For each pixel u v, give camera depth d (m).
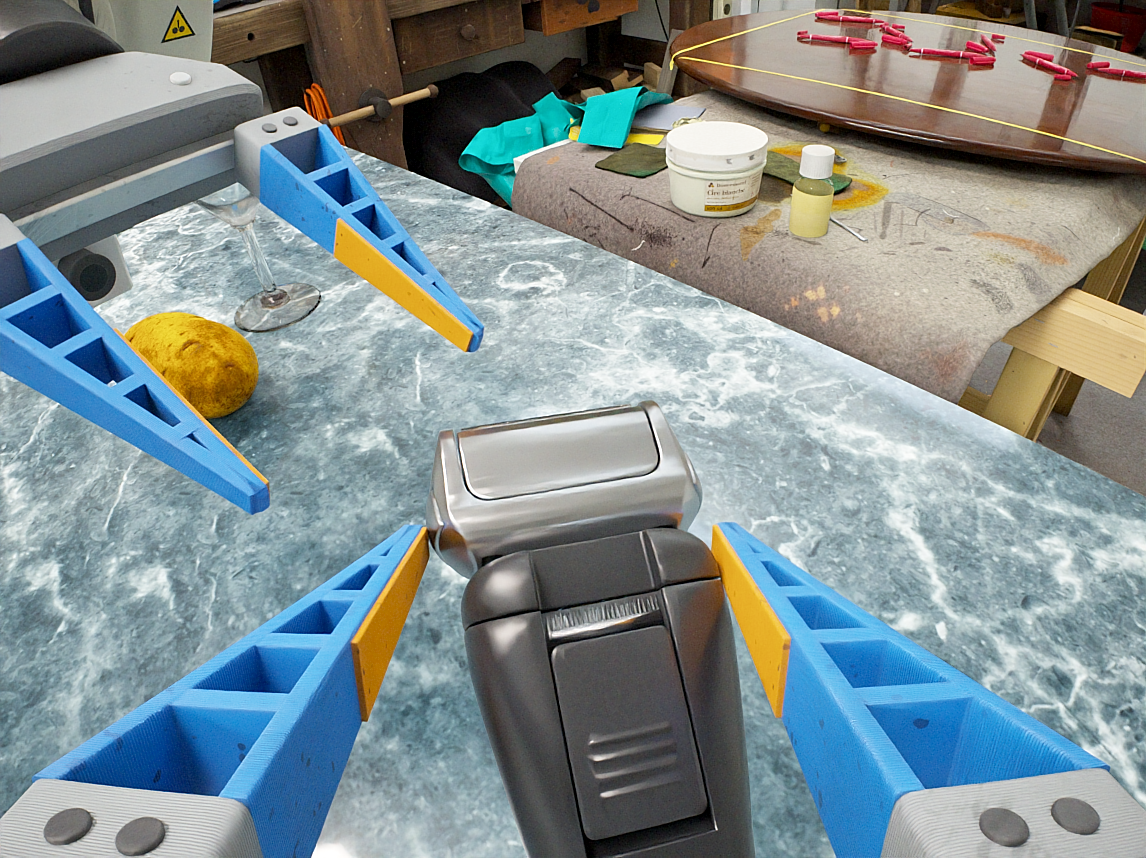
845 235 0.638
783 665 0.094
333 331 0.465
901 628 0.268
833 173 0.729
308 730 0.076
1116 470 1.362
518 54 2.552
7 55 0.151
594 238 0.759
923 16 1.222
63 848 0.051
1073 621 0.261
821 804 0.079
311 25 1.450
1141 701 0.231
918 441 0.346
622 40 2.571
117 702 0.264
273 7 1.402
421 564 0.135
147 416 0.129
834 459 0.341
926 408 0.364
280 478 0.360
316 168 0.206
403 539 0.133
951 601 0.275
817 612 0.107
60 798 0.057
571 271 0.501
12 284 0.142
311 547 0.323
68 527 0.342
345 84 1.548
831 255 0.606
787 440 0.354
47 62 0.161
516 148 0.903
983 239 0.620
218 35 1.357
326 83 1.539
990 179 0.724
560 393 0.396
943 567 0.288
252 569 0.315
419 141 2.025
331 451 0.373
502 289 0.489
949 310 0.529
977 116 0.767
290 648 0.090
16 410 0.428
